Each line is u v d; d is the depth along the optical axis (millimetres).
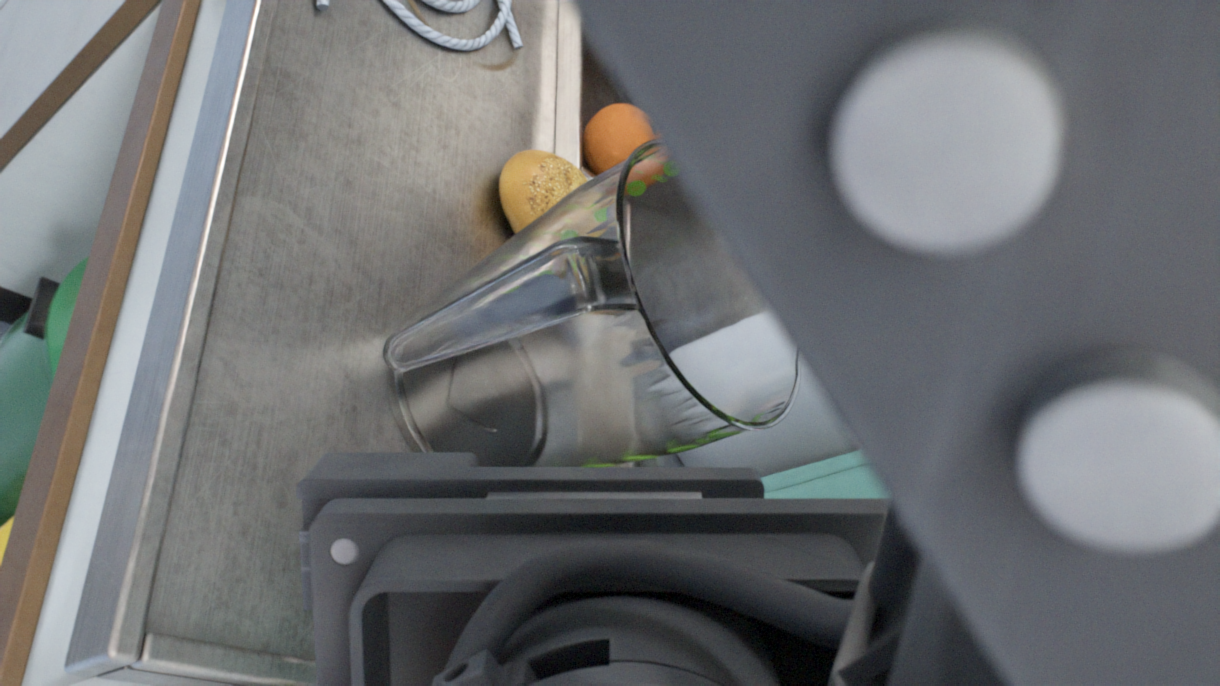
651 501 179
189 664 370
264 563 418
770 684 155
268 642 408
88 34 864
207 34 741
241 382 438
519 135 653
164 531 379
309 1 546
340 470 194
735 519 174
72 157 980
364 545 174
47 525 527
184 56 692
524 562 149
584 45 752
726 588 139
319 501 193
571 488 190
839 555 166
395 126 566
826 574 159
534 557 149
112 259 604
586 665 145
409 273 537
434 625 177
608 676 134
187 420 401
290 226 486
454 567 161
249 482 425
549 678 137
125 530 377
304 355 468
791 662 180
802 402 592
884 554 114
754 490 191
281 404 450
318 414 463
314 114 522
